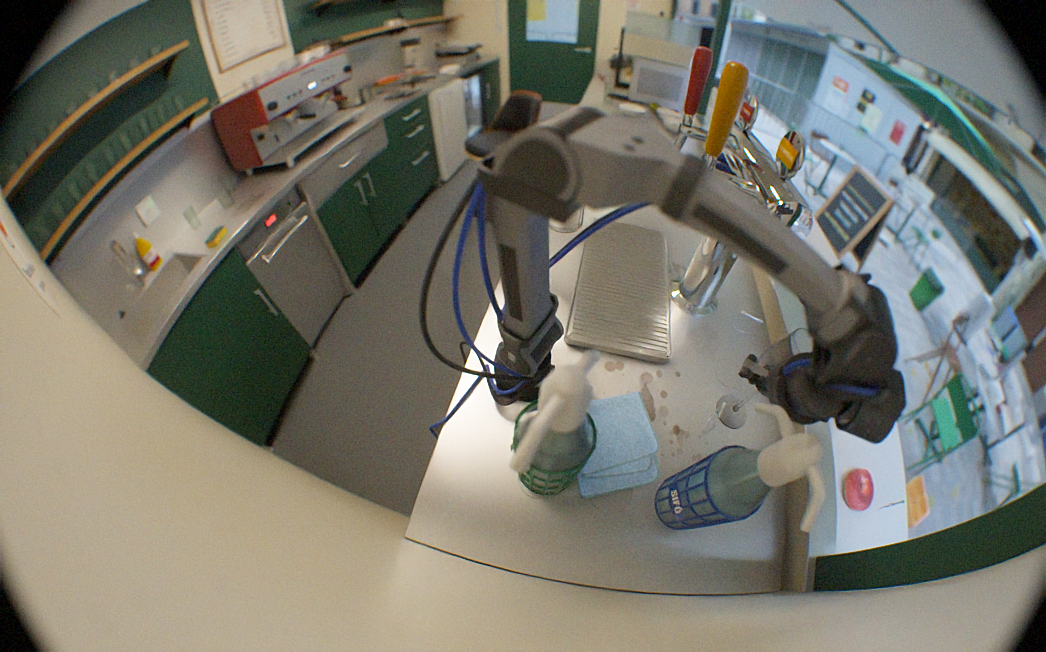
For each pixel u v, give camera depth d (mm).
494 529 438
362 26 1564
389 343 1714
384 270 2029
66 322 142
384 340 1725
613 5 2062
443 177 2552
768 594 334
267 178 1178
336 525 286
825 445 422
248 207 1029
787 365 270
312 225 1402
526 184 219
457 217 257
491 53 2801
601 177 184
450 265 2039
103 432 71
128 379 262
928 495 998
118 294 705
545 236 319
